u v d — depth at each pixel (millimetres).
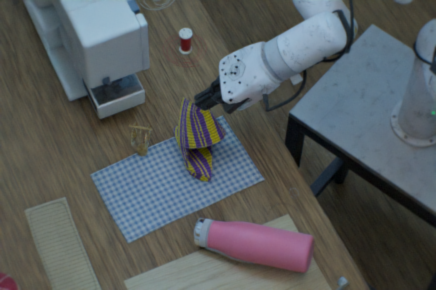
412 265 2803
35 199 2033
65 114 2140
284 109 3062
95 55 1906
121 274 1953
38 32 2210
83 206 2028
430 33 1988
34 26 2260
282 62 1831
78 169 2072
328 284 1952
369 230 2857
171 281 1947
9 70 2196
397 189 2167
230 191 2051
